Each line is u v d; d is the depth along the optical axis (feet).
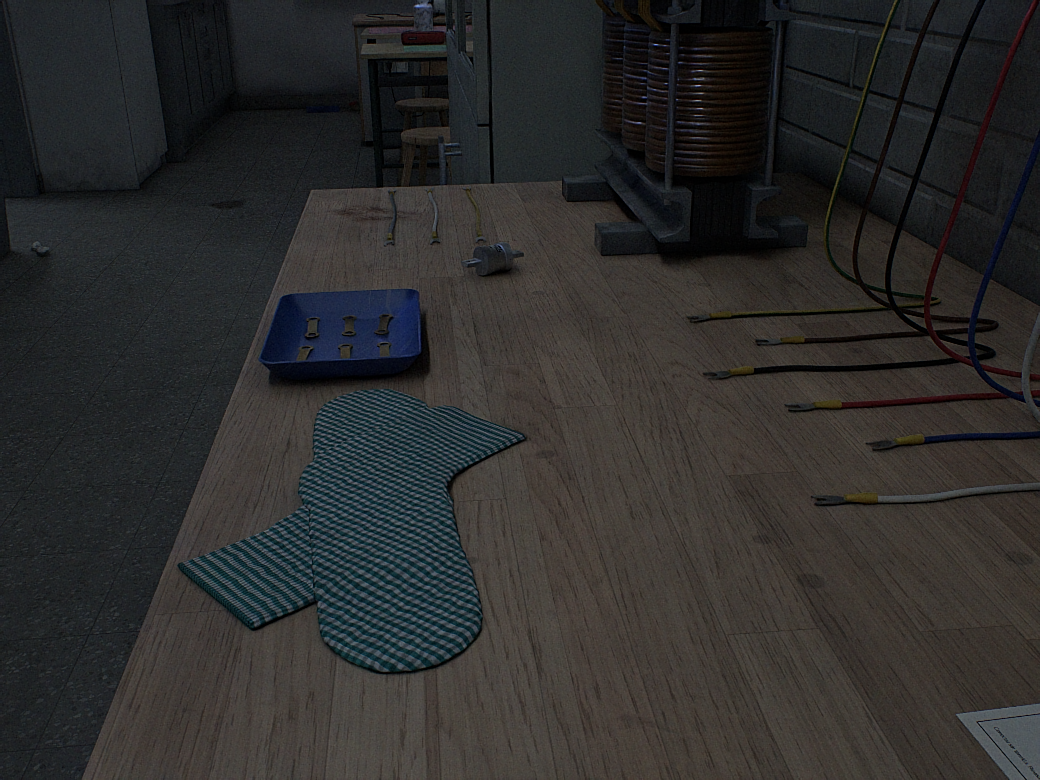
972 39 3.371
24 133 17.475
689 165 3.416
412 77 15.890
